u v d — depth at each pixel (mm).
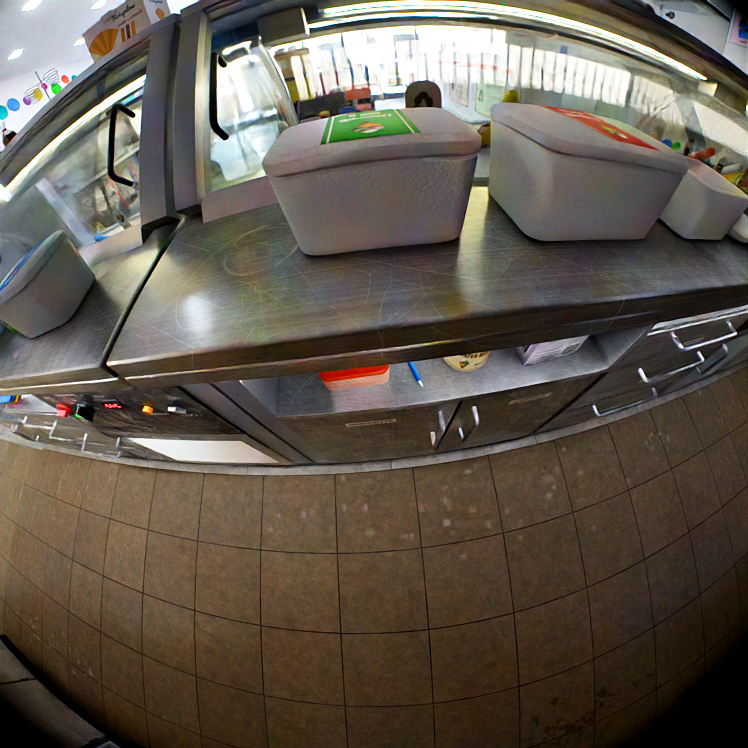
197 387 431
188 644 611
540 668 438
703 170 186
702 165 183
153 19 349
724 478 542
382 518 878
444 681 492
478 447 968
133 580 760
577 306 180
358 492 946
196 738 337
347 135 170
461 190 188
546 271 200
